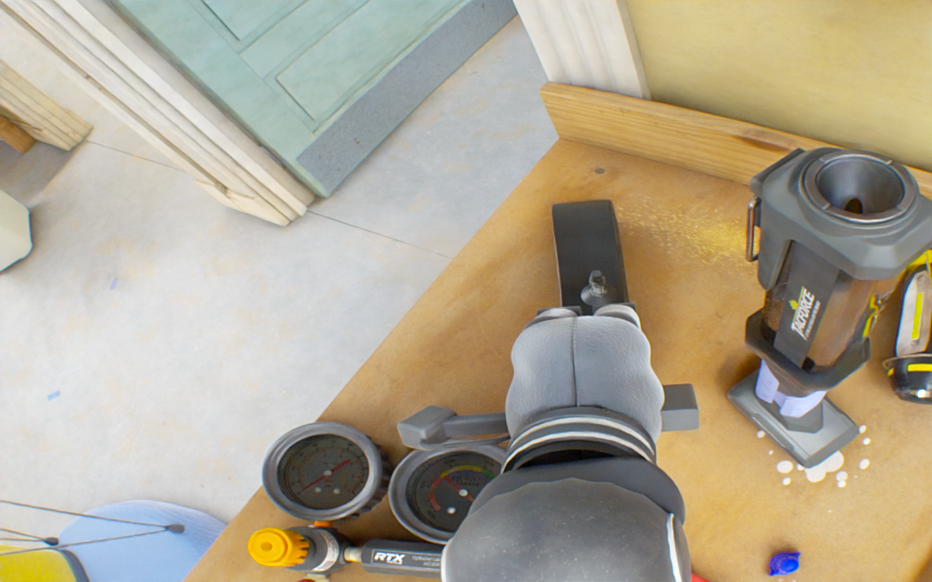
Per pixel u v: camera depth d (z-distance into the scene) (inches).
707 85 21.74
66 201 91.98
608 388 11.76
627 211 24.36
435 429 13.44
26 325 81.30
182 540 52.46
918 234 7.50
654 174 24.83
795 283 10.20
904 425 17.97
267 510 22.35
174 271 77.48
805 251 9.06
